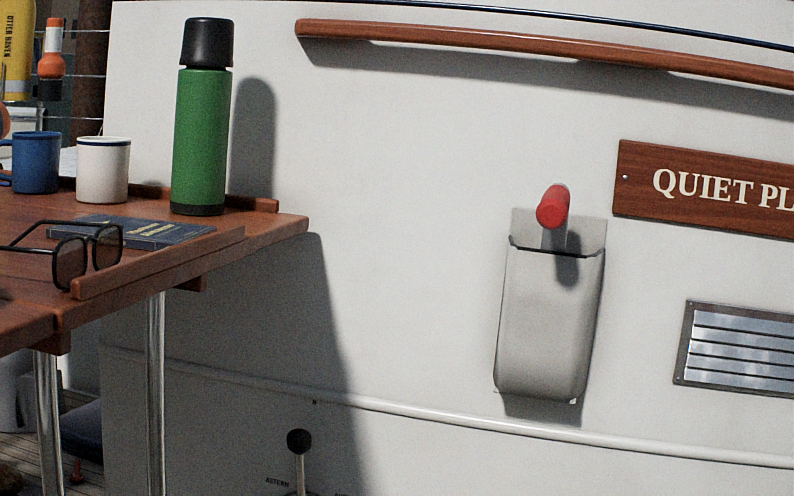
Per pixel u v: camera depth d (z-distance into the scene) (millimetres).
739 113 1050
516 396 1203
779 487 1112
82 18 8221
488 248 1179
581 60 1100
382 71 1178
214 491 1374
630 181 1101
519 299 1098
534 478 1215
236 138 1255
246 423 1332
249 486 1352
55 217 1044
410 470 1267
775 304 1077
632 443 1159
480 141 1157
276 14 1206
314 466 1311
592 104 1106
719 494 1140
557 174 1135
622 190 1106
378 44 1173
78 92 8369
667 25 1058
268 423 1321
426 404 1242
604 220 1124
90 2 8168
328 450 1300
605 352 1156
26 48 2627
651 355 1139
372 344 1250
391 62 1172
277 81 1222
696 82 1060
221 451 1355
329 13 1184
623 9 1071
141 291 777
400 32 1109
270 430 1322
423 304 1218
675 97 1072
